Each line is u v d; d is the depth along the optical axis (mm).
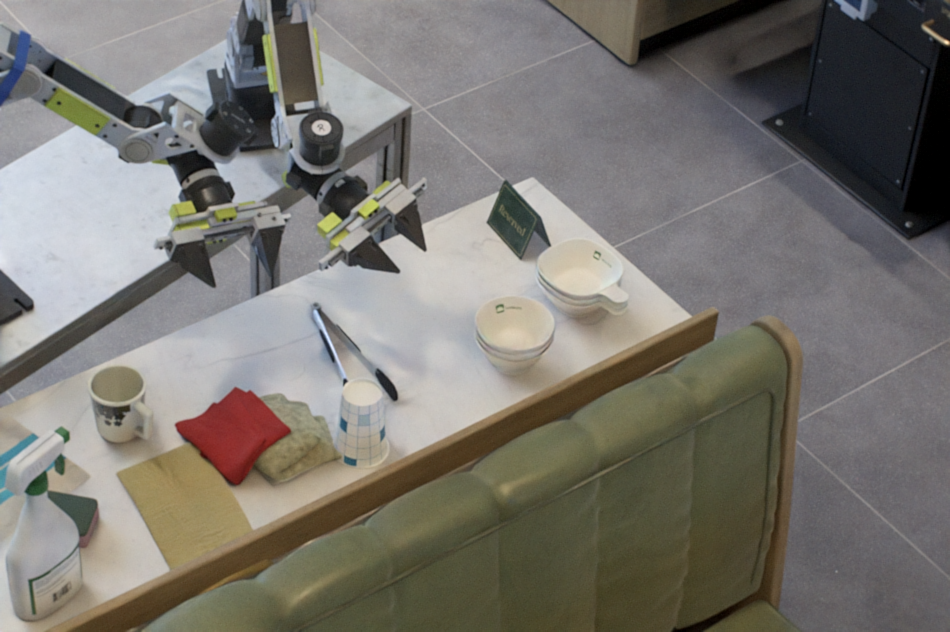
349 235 3196
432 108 5152
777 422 3342
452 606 3088
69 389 3254
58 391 3250
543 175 4994
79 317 3317
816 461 4393
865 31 4821
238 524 3066
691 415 3213
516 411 3180
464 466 3182
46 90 3070
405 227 3217
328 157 3184
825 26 4924
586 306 3358
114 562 3020
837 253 4849
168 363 3302
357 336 3362
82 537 3018
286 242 4792
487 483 3068
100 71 5199
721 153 5081
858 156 5003
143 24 5340
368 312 3402
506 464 3085
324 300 3416
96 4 5392
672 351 3334
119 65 5219
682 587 3432
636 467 3185
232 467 3119
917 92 4758
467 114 5141
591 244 3432
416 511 3010
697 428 3244
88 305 3334
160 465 3138
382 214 3228
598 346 3370
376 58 5281
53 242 3433
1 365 3234
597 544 3242
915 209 4954
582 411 3172
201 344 3335
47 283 3365
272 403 3214
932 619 4110
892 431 4462
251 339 3347
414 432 3223
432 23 5393
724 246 4848
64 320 3308
